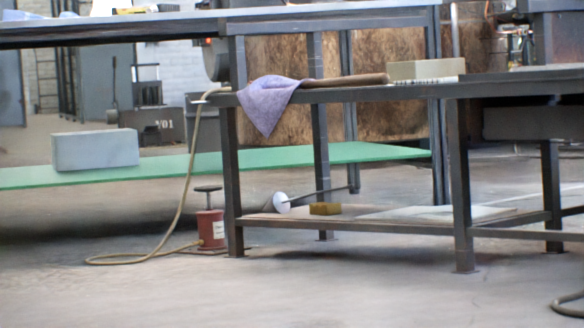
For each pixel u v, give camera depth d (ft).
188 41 65.093
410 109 28.968
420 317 11.390
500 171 24.679
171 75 64.999
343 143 21.761
